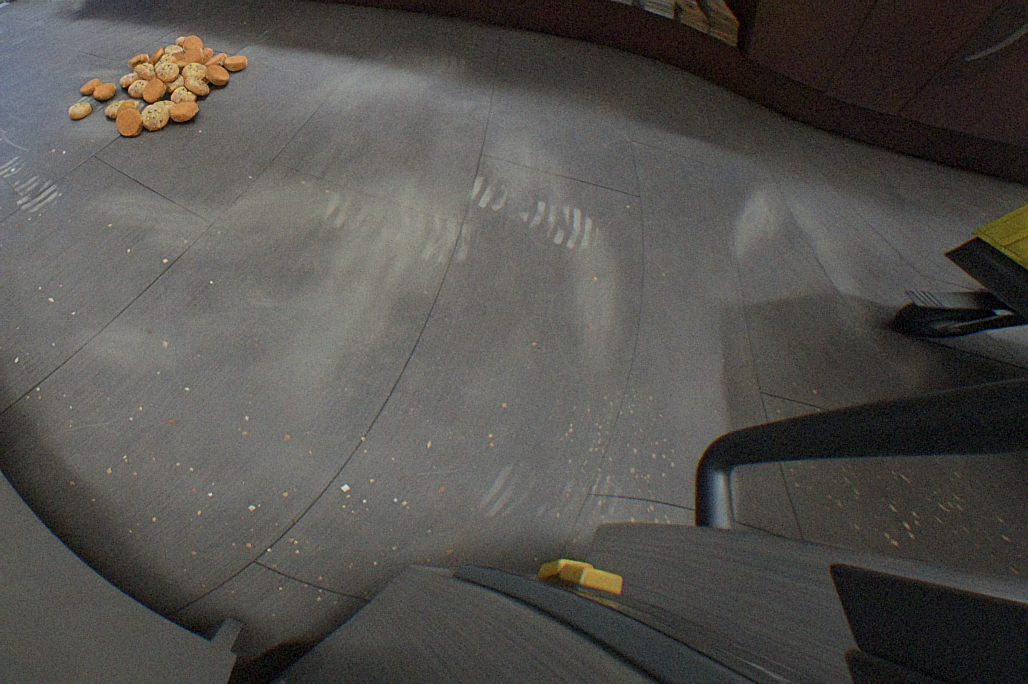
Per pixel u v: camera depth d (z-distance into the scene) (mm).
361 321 378
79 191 692
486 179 498
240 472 256
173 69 937
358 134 673
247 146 715
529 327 285
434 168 552
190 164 703
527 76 685
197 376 363
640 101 480
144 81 986
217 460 272
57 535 188
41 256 563
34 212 660
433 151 585
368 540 148
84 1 2095
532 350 259
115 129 859
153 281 494
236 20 1313
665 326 133
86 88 1027
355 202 539
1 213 670
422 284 394
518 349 270
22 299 491
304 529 182
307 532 178
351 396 304
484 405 235
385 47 937
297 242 503
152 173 701
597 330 223
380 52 919
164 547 182
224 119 808
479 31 907
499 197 461
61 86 1131
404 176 557
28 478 254
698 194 224
